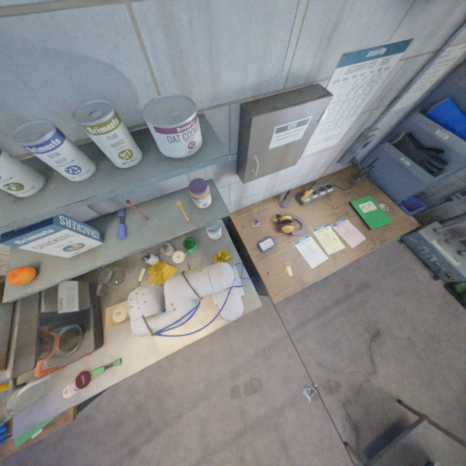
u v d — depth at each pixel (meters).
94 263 0.571
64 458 1.217
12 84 0.289
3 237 0.414
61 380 0.760
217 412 1.329
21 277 0.510
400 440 1.114
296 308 1.666
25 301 0.577
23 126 0.286
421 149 0.989
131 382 1.408
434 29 0.563
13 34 0.249
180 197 0.697
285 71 0.471
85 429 1.283
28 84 0.296
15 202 0.332
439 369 1.457
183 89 0.404
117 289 0.935
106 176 0.364
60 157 0.304
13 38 0.252
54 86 0.311
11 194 0.341
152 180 0.367
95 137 0.301
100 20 0.271
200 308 0.894
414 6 0.467
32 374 0.769
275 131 0.546
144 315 0.383
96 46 0.292
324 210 1.176
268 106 0.487
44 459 1.215
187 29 0.321
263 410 1.335
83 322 0.804
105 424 1.296
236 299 0.479
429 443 1.106
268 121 0.498
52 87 0.311
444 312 1.656
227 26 0.341
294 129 0.577
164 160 0.387
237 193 0.971
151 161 0.385
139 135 0.426
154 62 0.341
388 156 1.198
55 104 0.333
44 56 0.278
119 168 0.375
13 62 0.270
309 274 0.977
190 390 1.387
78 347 0.756
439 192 1.836
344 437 1.271
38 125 0.289
